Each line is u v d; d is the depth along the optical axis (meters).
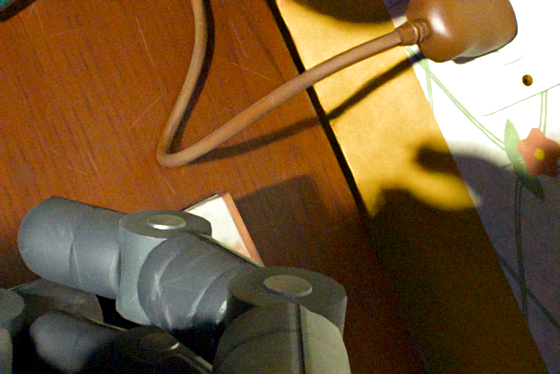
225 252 0.149
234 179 0.456
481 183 0.434
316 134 0.488
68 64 0.426
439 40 0.359
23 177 0.403
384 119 0.473
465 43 0.360
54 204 0.169
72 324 0.174
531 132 0.401
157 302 0.149
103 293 0.164
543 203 0.409
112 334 0.171
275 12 0.513
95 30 0.437
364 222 0.492
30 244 0.167
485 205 0.437
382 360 0.475
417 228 0.481
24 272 0.394
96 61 0.434
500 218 0.432
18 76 0.413
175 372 0.159
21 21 0.420
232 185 0.455
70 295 0.186
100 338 0.170
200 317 0.140
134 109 0.438
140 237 0.155
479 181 0.435
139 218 0.163
